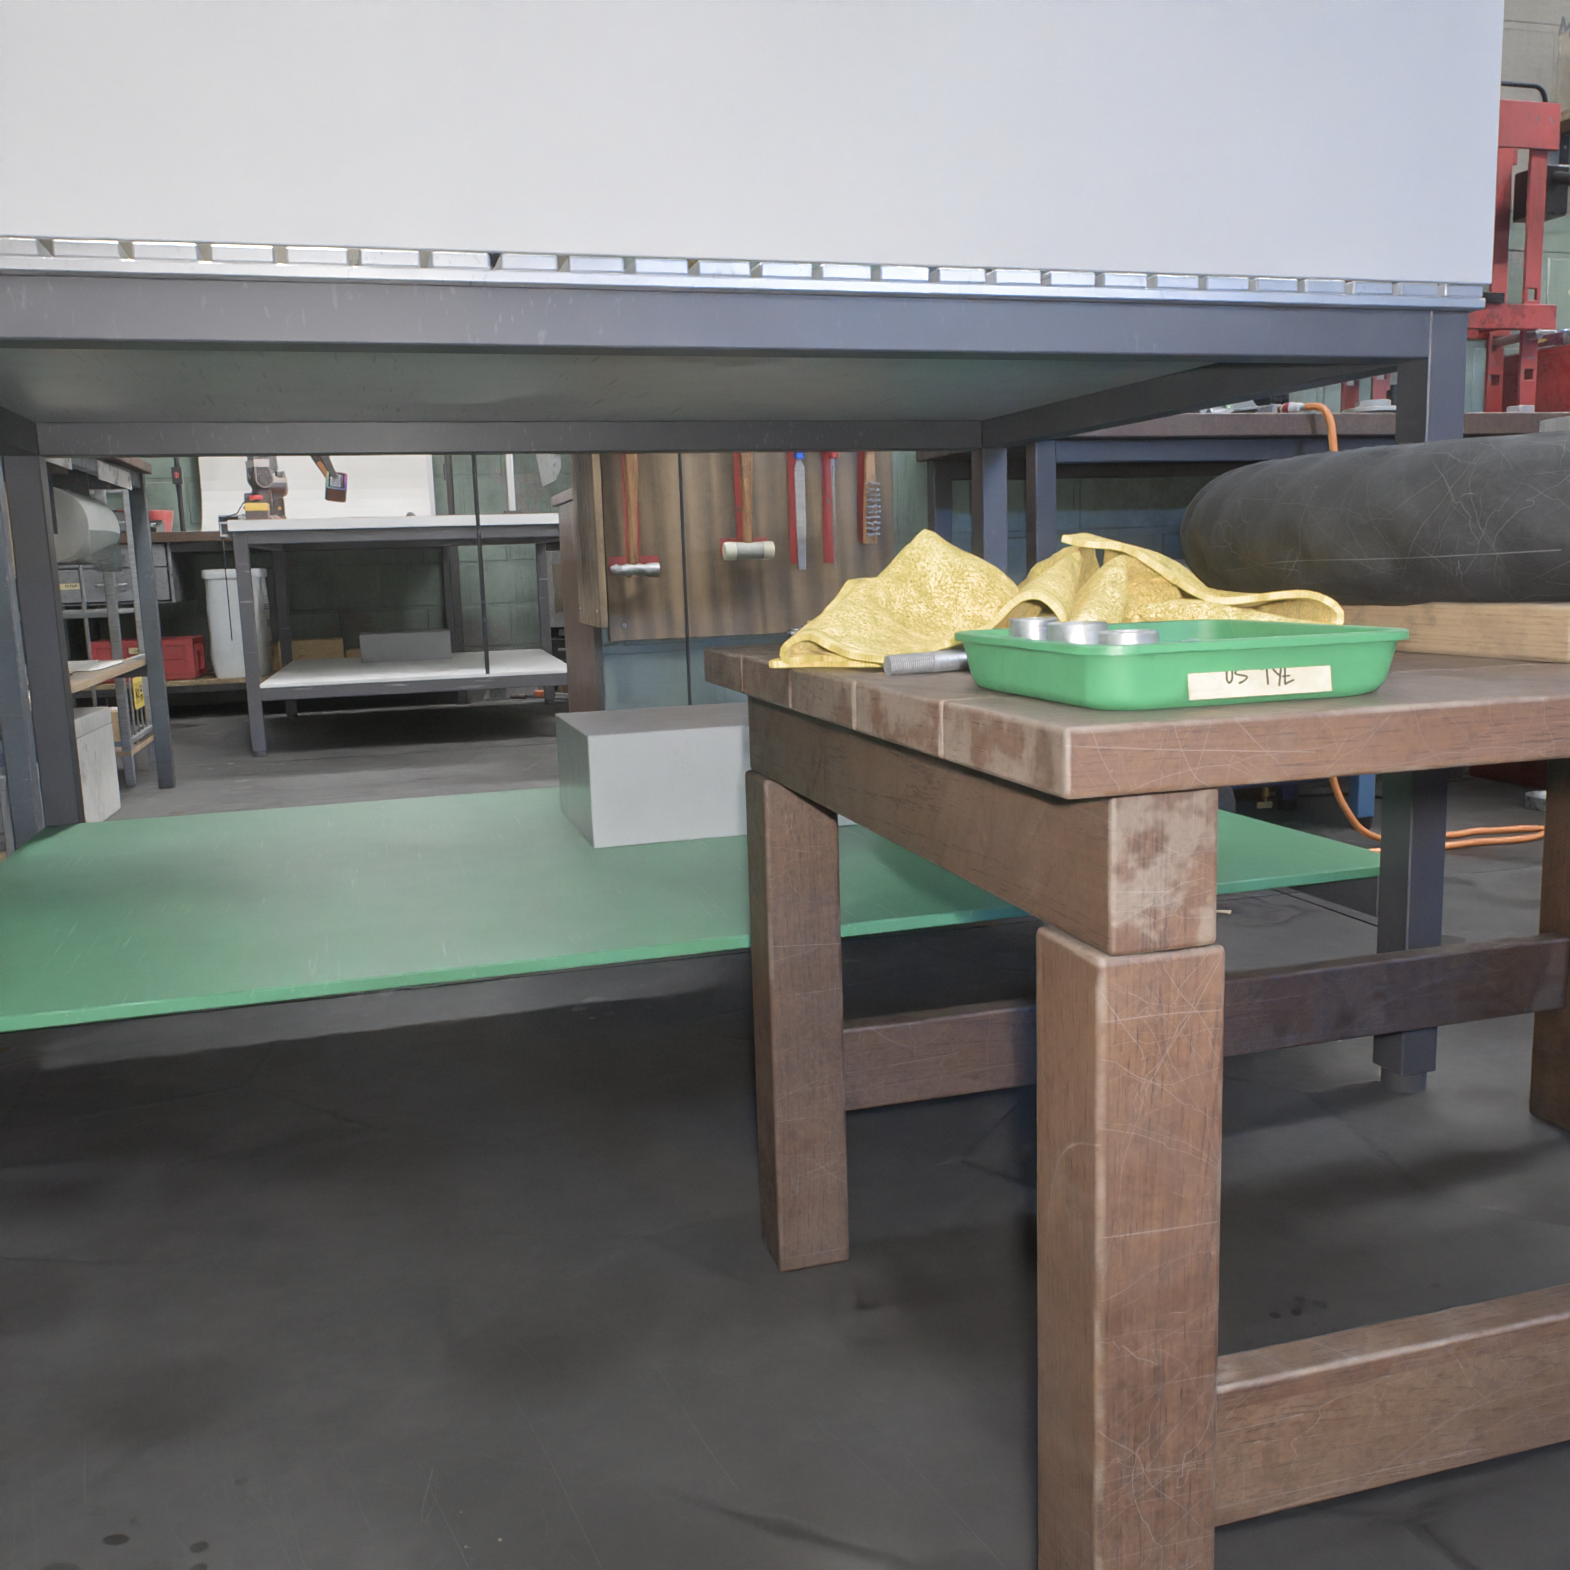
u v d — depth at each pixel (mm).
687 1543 817
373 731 5101
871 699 732
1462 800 3070
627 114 1070
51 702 1926
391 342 1059
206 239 998
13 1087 1595
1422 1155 1302
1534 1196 1214
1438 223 1294
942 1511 837
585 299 1096
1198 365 1673
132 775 3918
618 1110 1471
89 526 3187
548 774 3894
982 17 1141
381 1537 830
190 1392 985
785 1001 1090
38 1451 923
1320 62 1235
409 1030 1750
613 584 2741
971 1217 1208
